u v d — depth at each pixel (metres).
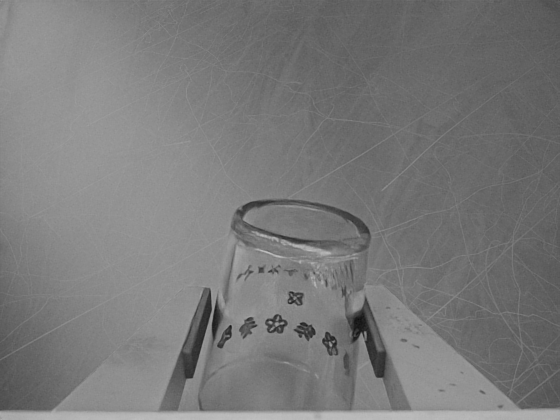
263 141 0.242
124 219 0.218
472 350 0.193
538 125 0.253
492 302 0.203
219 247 0.212
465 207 0.226
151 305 0.198
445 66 0.272
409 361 0.095
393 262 0.211
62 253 0.208
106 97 0.253
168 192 0.225
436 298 0.203
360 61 0.272
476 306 0.202
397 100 0.258
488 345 0.194
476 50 0.279
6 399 0.179
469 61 0.275
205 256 0.210
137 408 0.083
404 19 0.291
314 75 0.265
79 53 0.268
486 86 0.265
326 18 0.289
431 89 0.263
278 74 0.265
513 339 0.196
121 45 0.272
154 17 0.285
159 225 0.217
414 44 0.280
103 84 0.257
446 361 0.095
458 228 0.220
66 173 0.229
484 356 0.192
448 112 0.255
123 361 0.097
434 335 0.105
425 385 0.088
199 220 0.218
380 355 0.102
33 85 0.256
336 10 0.293
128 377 0.092
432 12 0.295
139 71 0.263
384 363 0.103
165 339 0.105
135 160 0.234
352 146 0.242
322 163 0.236
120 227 0.216
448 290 0.205
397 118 0.252
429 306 0.202
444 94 0.261
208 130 0.244
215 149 0.238
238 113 0.250
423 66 0.271
